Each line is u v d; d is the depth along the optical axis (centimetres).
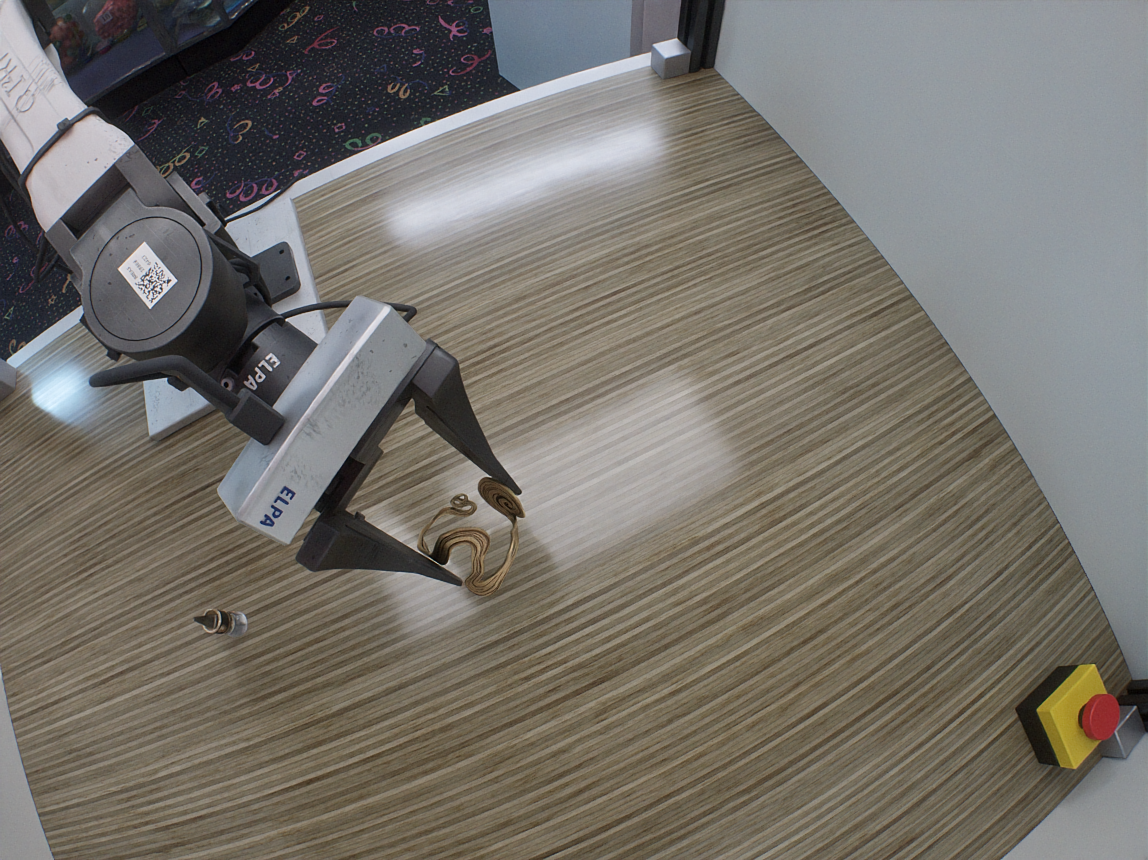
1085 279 36.4
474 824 39.9
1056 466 46.4
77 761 39.1
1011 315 45.6
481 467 33.6
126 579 46.4
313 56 187.6
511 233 60.2
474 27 189.5
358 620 45.9
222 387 16.4
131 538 48.0
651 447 51.4
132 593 46.0
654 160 64.0
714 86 69.4
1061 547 47.1
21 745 38.7
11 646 42.8
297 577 47.1
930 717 42.2
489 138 65.7
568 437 51.8
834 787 40.5
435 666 44.6
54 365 55.5
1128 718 37.1
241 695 43.1
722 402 53.0
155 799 38.7
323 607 46.2
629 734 42.7
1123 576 41.0
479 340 55.4
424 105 172.6
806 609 46.1
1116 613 42.7
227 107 179.1
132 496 49.6
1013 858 35.4
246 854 37.7
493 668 44.6
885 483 50.0
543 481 50.4
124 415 52.9
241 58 191.5
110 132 21.7
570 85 69.7
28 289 152.1
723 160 64.1
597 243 59.6
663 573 47.4
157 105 184.4
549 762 41.9
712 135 65.7
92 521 48.5
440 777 41.3
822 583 46.9
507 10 139.3
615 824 40.0
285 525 18.6
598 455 51.2
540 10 128.3
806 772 41.1
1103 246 33.5
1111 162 29.7
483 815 40.2
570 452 51.3
